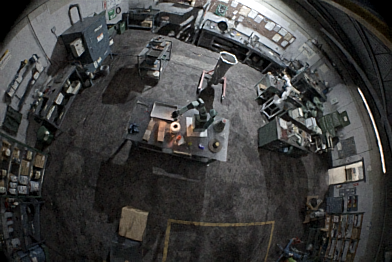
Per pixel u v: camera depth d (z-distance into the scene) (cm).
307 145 296.0
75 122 236.6
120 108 283.6
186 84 356.7
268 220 314.7
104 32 202.6
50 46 106.4
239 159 338.1
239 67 456.4
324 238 269.5
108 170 240.8
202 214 274.0
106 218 210.3
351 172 542.5
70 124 230.4
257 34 397.2
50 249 115.5
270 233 305.2
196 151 219.4
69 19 108.0
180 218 258.6
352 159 356.3
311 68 450.9
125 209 197.7
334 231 315.8
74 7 92.9
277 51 445.6
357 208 263.3
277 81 360.6
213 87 381.7
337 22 140.2
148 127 198.8
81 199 201.2
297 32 315.9
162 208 254.4
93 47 197.6
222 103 373.0
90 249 170.6
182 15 348.7
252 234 290.7
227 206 294.9
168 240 236.3
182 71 367.5
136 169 260.9
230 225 283.2
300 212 358.4
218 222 278.0
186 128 225.4
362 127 310.1
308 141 302.3
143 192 252.4
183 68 372.4
